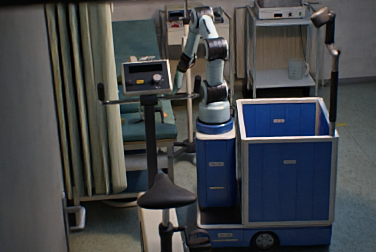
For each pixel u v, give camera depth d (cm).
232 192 398.3
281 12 552.8
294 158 372.2
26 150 164.4
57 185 219.9
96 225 428.3
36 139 181.5
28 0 91.2
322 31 612.4
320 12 359.9
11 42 153.6
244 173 375.5
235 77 620.1
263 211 383.9
